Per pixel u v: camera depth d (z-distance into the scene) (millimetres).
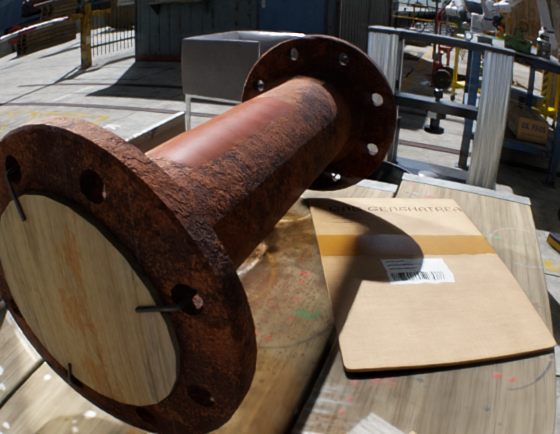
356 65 559
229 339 208
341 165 628
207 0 5964
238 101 3139
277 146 386
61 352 277
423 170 2305
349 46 551
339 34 5751
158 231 194
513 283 478
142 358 235
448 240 560
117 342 238
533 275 502
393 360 379
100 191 212
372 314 434
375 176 1336
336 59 569
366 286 472
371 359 380
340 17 5669
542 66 2434
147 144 573
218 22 6241
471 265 508
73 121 202
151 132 576
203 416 248
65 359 279
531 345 387
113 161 187
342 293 462
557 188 2732
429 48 9992
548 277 1808
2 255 256
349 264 509
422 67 6966
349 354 386
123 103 4360
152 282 211
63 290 238
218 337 210
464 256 528
